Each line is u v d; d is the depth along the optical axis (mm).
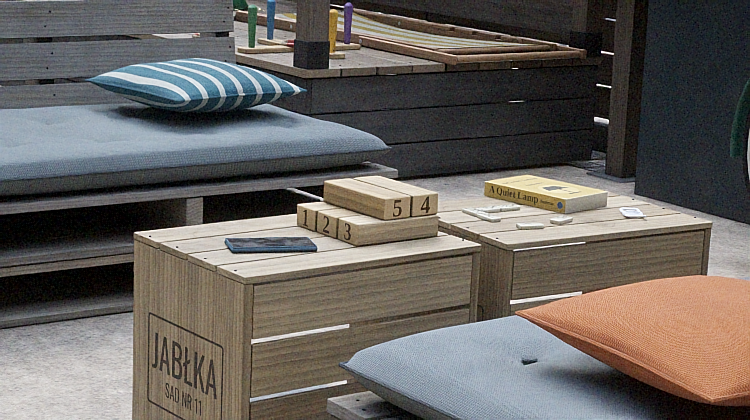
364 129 5607
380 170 4354
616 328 2226
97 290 4175
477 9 6658
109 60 4740
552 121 6088
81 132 4173
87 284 4228
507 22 6516
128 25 4768
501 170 6027
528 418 2204
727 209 5358
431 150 5790
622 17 5869
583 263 3103
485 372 2356
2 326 3807
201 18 4903
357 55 5857
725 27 5297
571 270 3091
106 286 4217
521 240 3028
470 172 5962
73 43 4673
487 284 3055
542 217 3231
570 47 6112
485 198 3388
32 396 3358
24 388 3405
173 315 2875
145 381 2976
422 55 5833
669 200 5565
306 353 2790
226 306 2735
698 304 2231
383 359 2445
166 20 4837
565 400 2246
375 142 4339
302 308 2766
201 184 4072
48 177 3799
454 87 5794
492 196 3397
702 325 2162
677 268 3236
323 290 2786
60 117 4395
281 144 4172
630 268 3169
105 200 3893
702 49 5385
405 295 2897
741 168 5294
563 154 6151
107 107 4547
